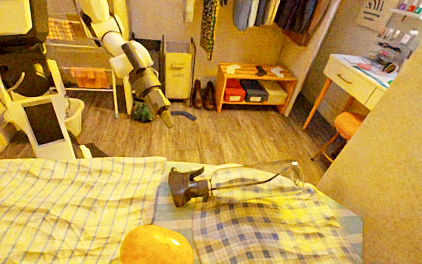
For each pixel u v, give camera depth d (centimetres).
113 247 33.8
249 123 210.3
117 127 183.6
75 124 160.6
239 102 213.6
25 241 33.1
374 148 43.9
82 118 187.5
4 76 69.0
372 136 44.4
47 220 35.9
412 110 37.2
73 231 35.0
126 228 36.3
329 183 55.9
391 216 40.5
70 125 156.3
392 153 40.4
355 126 142.4
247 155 175.1
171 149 170.6
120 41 76.4
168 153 166.9
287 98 218.6
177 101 226.4
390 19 167.0
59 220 36.1
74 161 45.2
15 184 40.0
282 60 234.4
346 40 207.9
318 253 36.7
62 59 214.6
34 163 43.6
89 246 33.6
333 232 40.0
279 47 235.7
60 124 73.3
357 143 47.9
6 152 150.0
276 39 229.5
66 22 156.4
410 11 148.1
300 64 202.7
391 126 40.7
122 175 44.5
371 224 44.4
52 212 37.0
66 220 36.2
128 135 177.5
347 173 50.4
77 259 32.0
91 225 36.1
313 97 251.2
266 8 166.6
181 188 39.2
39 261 31.3
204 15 189.6
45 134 75.6
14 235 33.6
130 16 197.4
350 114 154.3
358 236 40.1
